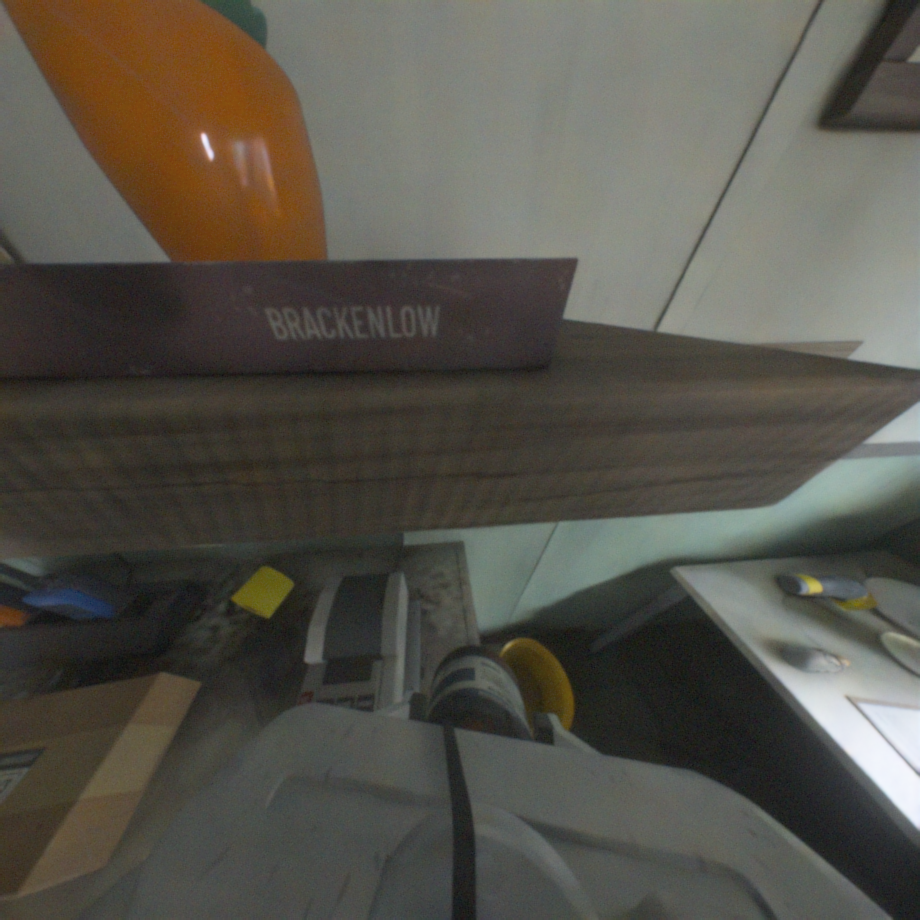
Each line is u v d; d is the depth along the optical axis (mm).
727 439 53
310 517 59
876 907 52
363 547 517
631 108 173
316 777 79
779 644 490
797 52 162
